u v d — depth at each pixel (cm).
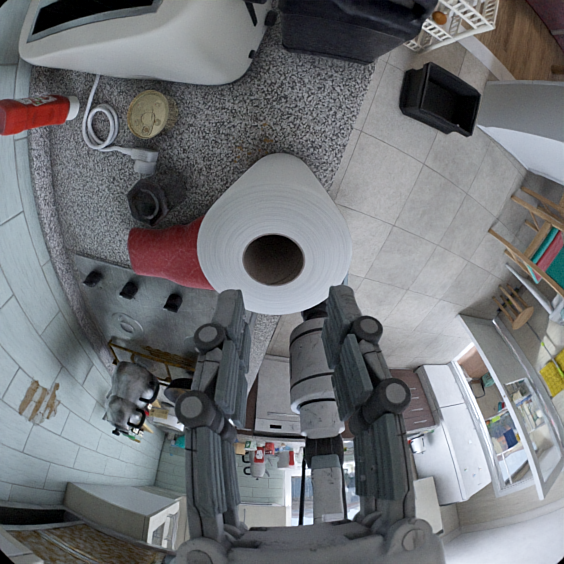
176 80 19.4
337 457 51.4
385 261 147.3
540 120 38.3
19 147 15.8
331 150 29.1
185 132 26.7
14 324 23.1
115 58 9.1
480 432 157.5
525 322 135.9
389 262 147.8
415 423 176.5
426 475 155.6
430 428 169.1
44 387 31.0
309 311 106.5
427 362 243.3
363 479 6.3
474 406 186.8
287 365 203.9
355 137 98.8
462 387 213.8
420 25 8.1
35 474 16.6
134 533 26.2
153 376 61.7
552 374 96.1
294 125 26.9
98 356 59.5
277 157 23.1
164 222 35.8
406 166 106.3
